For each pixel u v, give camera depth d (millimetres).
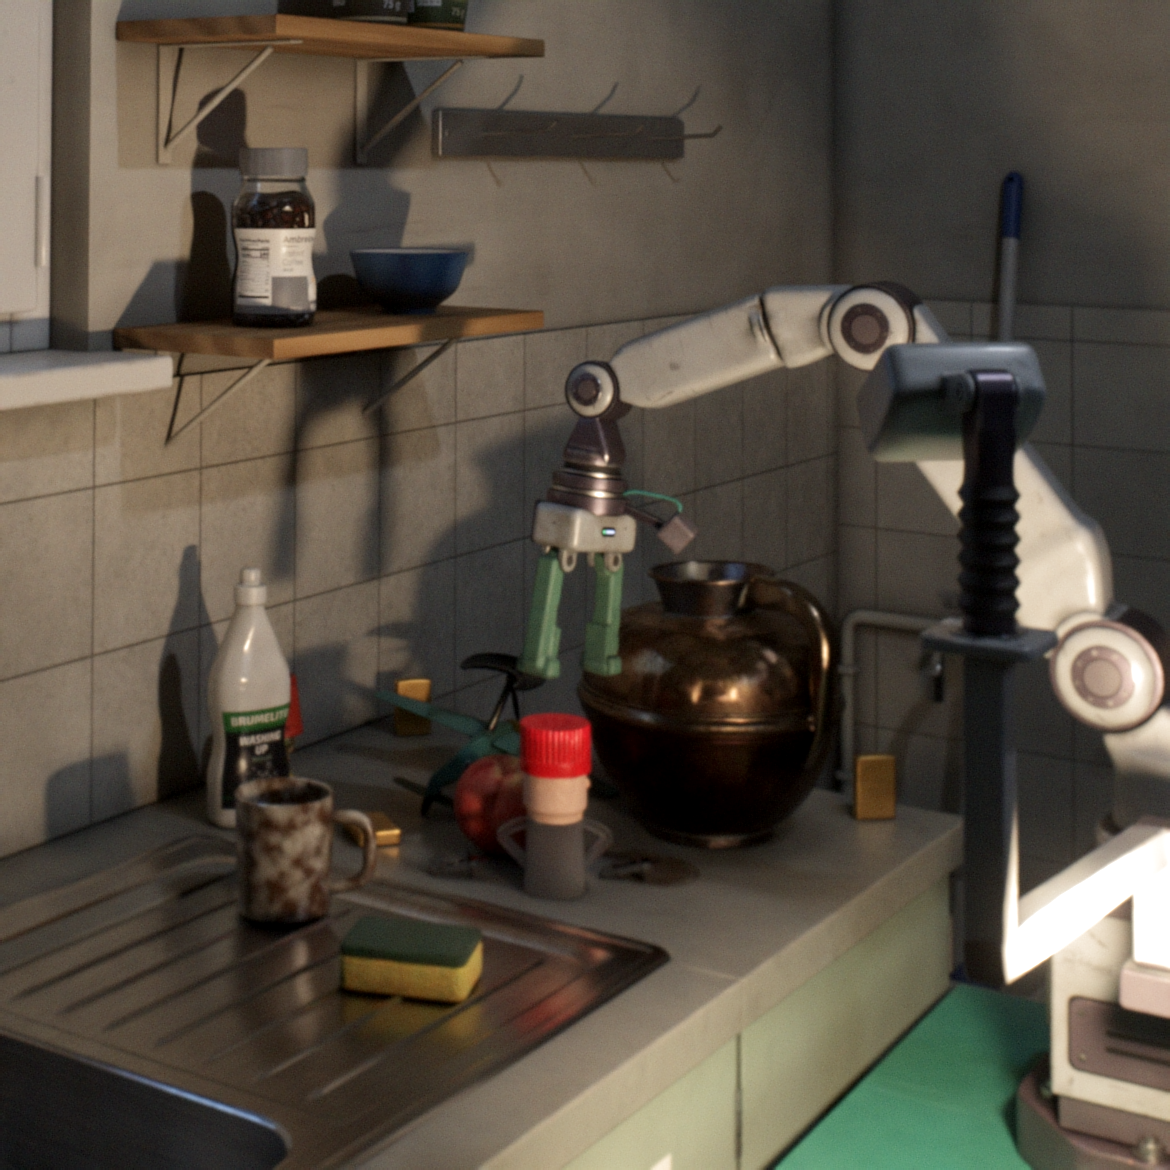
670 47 2854
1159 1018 1444
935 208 3210
